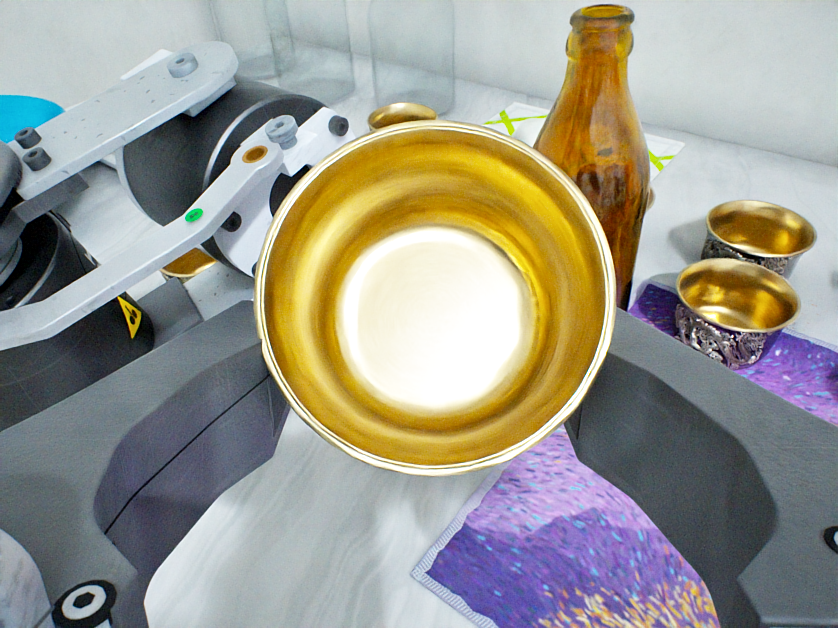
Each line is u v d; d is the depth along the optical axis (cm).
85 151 15.3
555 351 12.6
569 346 11.6
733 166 54.1
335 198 12.2
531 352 14.3
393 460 10.7
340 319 14.7
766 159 54.6
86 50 82.8
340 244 14.0
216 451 10.7
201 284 21.8
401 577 28.6
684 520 9.6
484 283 14.7
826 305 40.5
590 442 11.6
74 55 81.8
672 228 47.8
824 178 51.8
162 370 10.0
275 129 15.3
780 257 38.3
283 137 15.2
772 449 8.1
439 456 10.9
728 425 8.6
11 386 16.1
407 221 14.8
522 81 67.5
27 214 15.3
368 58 78.8
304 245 12.2
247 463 11.4
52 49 79.5
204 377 10.1
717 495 8.8
